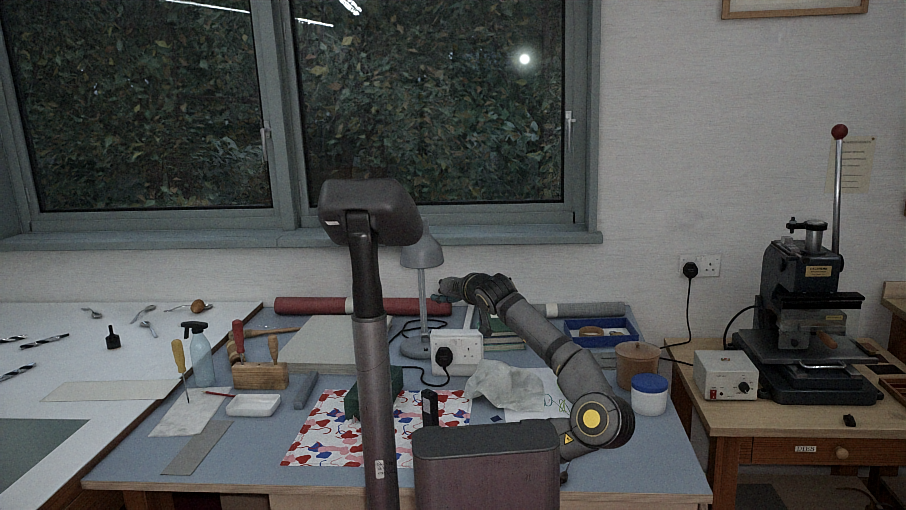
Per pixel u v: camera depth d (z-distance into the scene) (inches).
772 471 108.37
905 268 97.68
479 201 106.49
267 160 104.98
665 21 91.55
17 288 111.67
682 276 100.62
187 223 110.86
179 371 75.56
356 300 39.26
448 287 55.98
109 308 107.44
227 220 110.09
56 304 110.37
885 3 88.54
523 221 105.69
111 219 112.39
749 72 92.35
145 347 91.34
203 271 107.81
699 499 58.03
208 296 108.93
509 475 37.57
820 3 88.91
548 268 102.51
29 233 113.27
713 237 98.96
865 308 99.80
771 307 88.84
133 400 76.44
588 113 97.49
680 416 102.18
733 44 91.57
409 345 88.78
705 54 92.23
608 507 60.39
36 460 65.14
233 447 67.90
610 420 42.63
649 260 100.76
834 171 94.83
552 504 38.41
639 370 74.66
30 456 65.88
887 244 96.98
